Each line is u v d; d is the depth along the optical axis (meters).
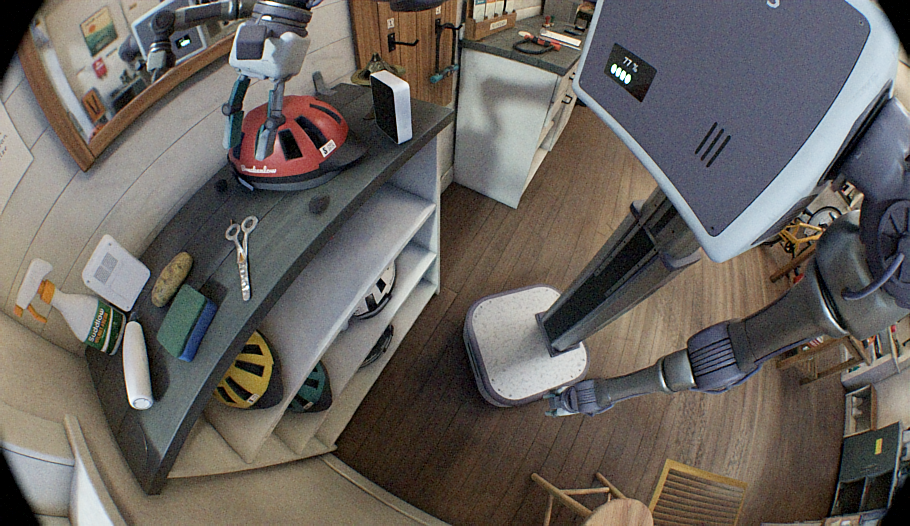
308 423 0.718
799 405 1.009
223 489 0.335
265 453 0.531
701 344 0.296
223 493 0.324
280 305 0.624
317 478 0.694
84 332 0.171
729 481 0.847
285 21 0.168
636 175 1.990
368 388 1.040
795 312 0.144
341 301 0.644
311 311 0.624
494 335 1.023
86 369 0.209
